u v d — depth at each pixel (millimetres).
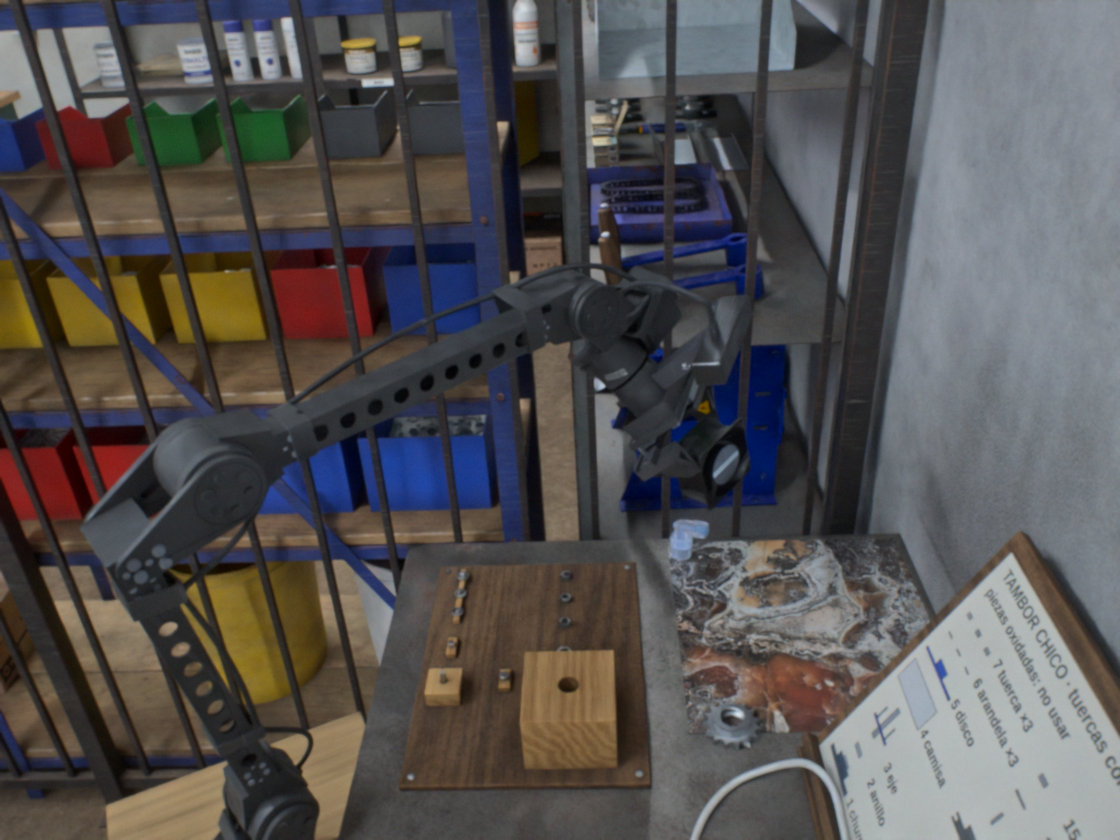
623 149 2403
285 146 1540
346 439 1644
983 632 882
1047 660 802
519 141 3608
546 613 1254
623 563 1331
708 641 1208
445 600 1285
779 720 1099
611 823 998
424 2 1182
